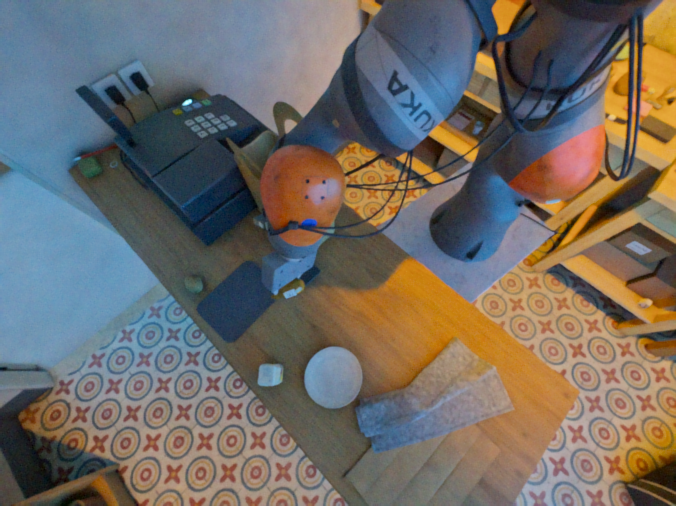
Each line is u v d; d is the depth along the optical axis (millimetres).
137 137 752
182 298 766
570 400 664
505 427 645
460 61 271
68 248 1855
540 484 1357
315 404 666
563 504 1327
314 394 662
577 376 1534
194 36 952
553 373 687
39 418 1484
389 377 687
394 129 307
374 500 594
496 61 297
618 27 241
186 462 1404
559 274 1754
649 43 1177
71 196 996
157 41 888
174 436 1447
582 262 1567
